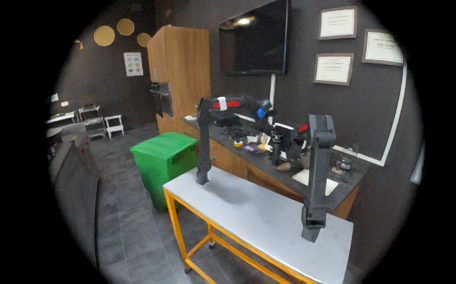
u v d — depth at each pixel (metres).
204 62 2.184
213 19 1.934
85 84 3.606
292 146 0.860
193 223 1.698
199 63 2.149
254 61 1.442
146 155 1.520
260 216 0.691
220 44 1.796
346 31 0.860
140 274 1.168
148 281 1.124
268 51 1.291
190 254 1.182
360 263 1.074
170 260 1.311
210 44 2.119
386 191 0.885
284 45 1.159
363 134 0.946
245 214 0.702
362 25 0.788
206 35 2.076
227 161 1.447
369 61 0.811
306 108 1.234
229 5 1.639
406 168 0.772
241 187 0.873
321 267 0.477
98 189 2.137
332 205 0.723
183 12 2.578
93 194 1.749
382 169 0.888
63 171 1.081
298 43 1.151
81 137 1.831
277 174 0.968
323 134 0.535
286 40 1.141
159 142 1.611
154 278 1.154
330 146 0.530
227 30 1.639
